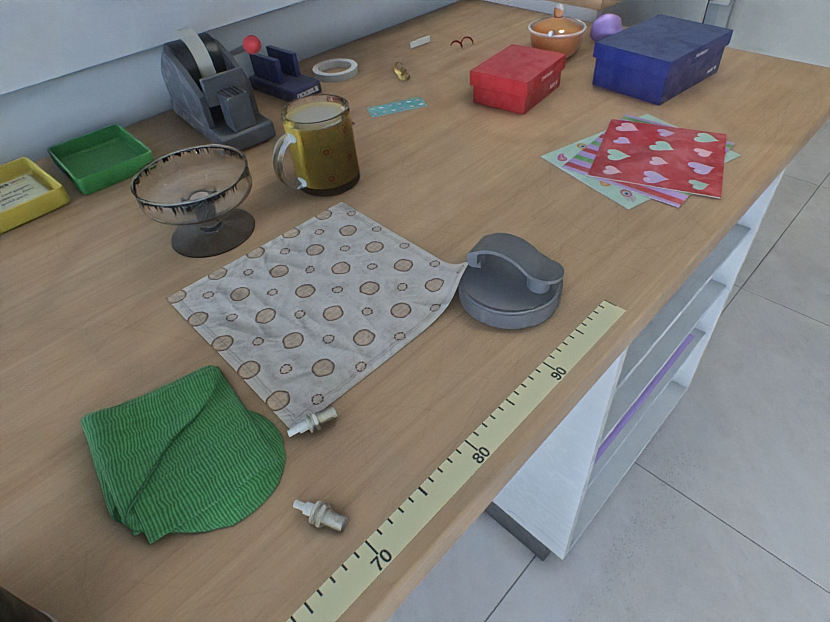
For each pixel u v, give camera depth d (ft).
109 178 2.305
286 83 2.883
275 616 1.069
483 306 1.576
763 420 4.651
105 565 1.159
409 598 3.778
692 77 2.694
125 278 1.866
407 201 2.119
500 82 2.574
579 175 2.183
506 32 3.497
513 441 1.323
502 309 1.564
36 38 2.303
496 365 1.498
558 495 3.223
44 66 2.366
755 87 2.701
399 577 1.109
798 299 5.672
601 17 3.165
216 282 1.816
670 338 3.456
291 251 1.919
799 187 7.161
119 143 2.609
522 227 1.955
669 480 4.303
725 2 8.173
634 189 2.081
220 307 1.725
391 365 1.518
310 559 1.145
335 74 3.025
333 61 3.188
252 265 1.873
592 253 1.827
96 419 1.311
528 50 2.791
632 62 2.591
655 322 2.903
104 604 1.102
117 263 1.931
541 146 2.380
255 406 1.441
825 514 4.047
